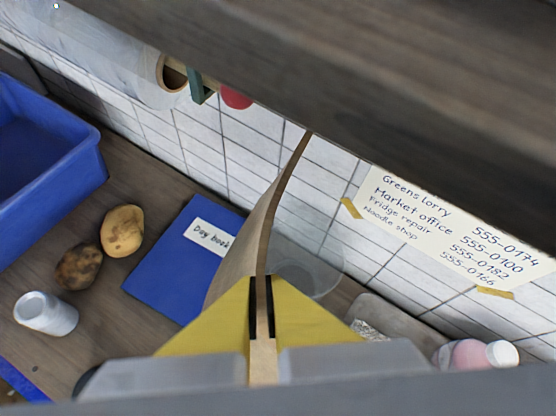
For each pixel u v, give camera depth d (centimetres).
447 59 5.8
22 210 53.6
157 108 27.0
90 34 26.0
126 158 71.2
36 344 52.9
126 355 53.1
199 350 6.9
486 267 40.8
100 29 25.5
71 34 27.2
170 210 66.1
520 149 5.0
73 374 51.3
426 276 49.5
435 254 44.4
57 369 51.5
